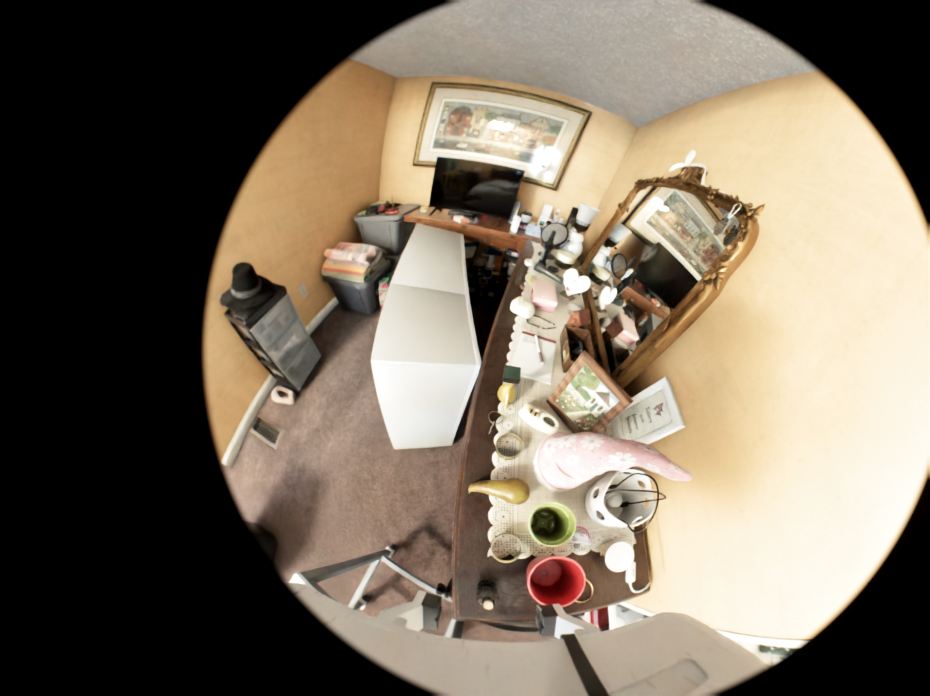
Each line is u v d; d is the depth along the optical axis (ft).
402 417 2.072
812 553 0.289
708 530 0.922
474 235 4.502
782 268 0.881
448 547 2.069
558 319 2.873
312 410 2.059
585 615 1.498
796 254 0.771
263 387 1.275
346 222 3.004
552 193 5.063
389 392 1.669
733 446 1.038
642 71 1.257
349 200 2.719
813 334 0.681
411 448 2.923
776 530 0.535
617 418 2.041
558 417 1.893
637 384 2.242
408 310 1.884
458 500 1.102
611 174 4.688
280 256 1.324
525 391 1.944
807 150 0.467
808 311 0.716
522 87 2.541
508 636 1.213
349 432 2.377
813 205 0.581
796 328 0.789
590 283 3.189
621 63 1.203
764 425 0.880
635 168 3.368
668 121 2.237
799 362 0.750
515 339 2.331
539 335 2.523
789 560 0.369
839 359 0.519
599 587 0.921
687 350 1.665
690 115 1.657
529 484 1.383
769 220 0.935
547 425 1.641
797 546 0.380
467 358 2.022
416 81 1.570
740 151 1.049
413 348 1.668
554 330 2.688
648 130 2.997
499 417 1.667
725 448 1.089
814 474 0.495
